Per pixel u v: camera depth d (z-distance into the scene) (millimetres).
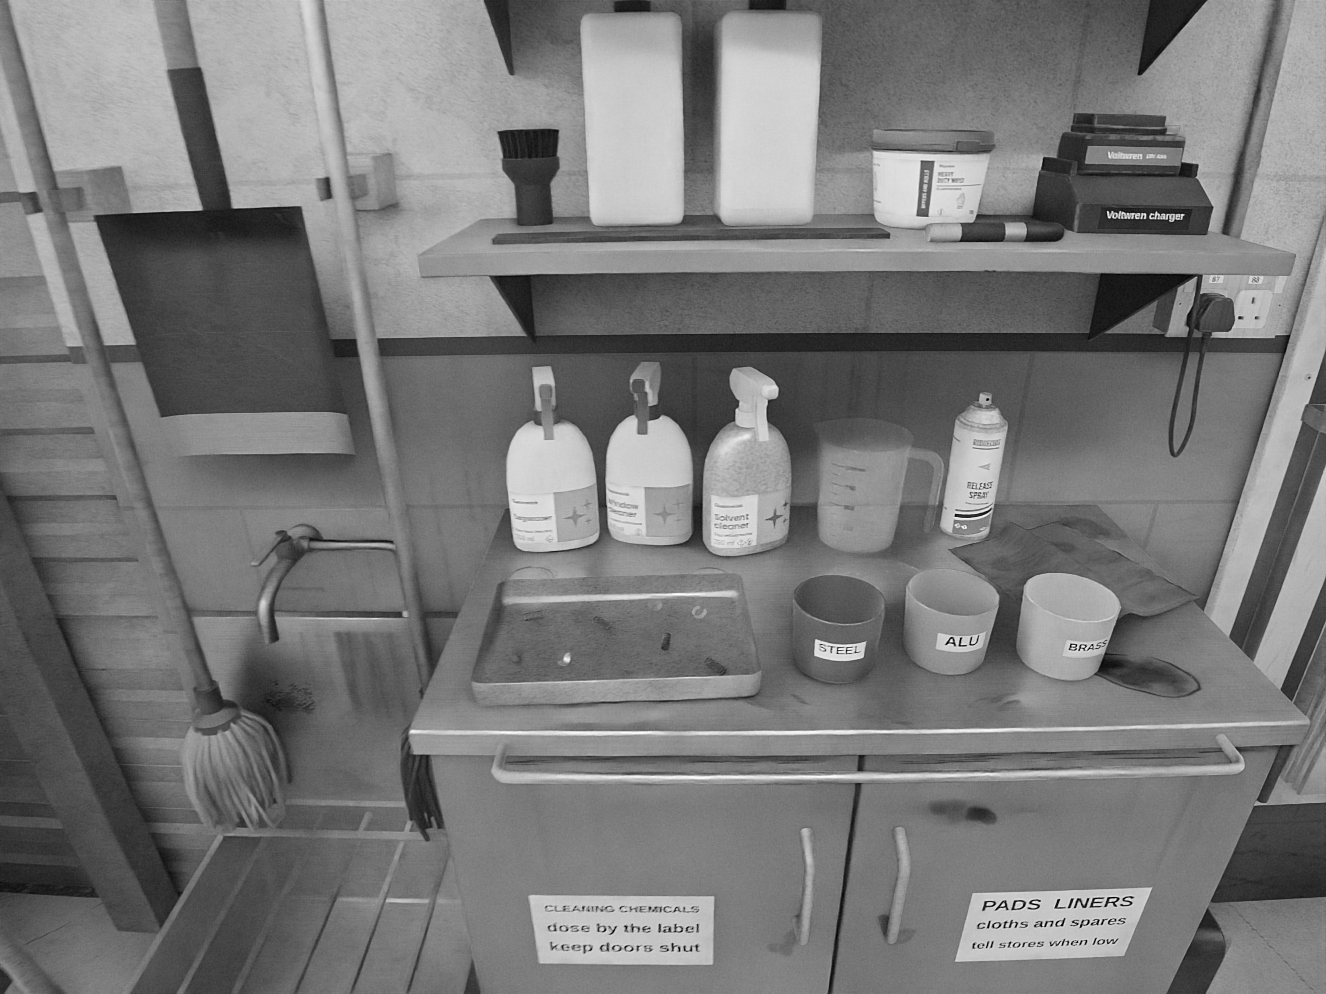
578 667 832
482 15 897
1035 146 950
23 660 1222
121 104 938
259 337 989
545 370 984
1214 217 981
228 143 958
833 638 777
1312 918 1504
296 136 955
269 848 1455
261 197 987
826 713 767
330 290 1038
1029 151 953
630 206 875
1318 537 1150
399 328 1059
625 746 753
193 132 874
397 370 1085
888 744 749
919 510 1144
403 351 1073
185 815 1510
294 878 1264
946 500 1071
